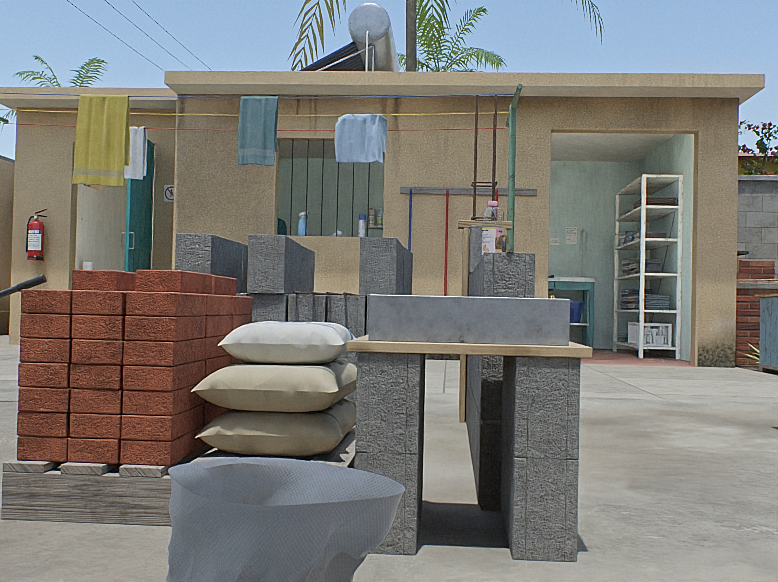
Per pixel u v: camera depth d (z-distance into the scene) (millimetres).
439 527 1816
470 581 1461
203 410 2041
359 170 11169
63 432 1816
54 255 8580
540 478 1592
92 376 1814
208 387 1897
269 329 1987
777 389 5431
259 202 7846
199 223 7878
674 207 8800
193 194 7888
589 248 10952
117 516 1780
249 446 1921
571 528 1586
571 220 10975
